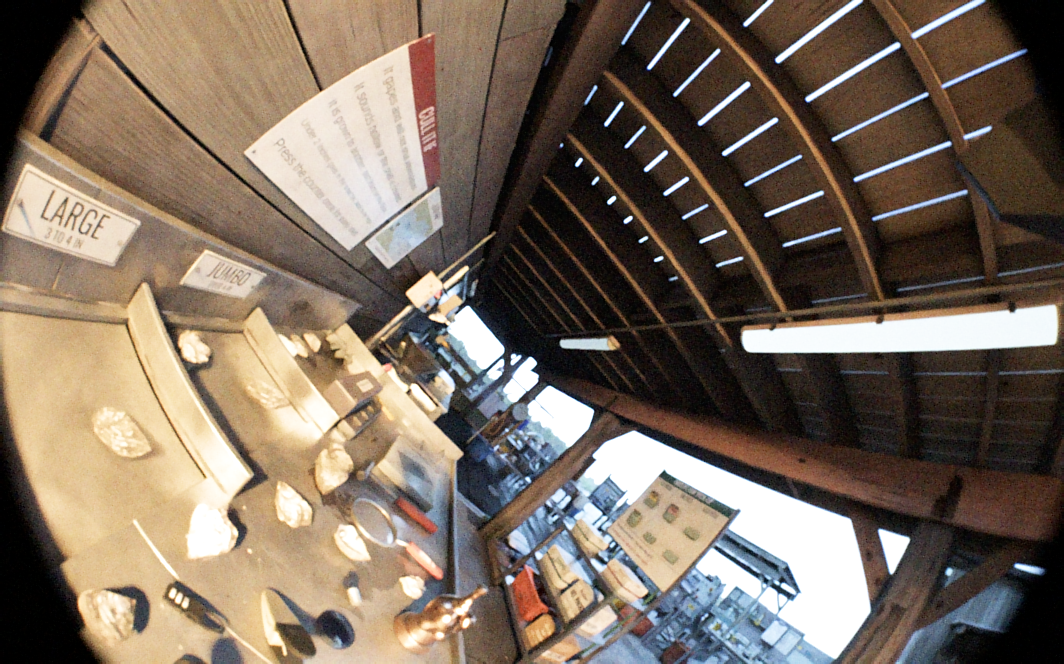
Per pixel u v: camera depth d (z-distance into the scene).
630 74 0.924
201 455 0.238
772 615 2.310
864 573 0.612
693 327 1.863
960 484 0.414
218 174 0.288
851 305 0.717
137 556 0.073
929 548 0.395
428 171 0.825
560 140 1.302
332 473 0.461
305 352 0.725
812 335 0.861
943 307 0.541
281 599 0.190
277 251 0.561
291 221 0.537
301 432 0.508
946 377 0.601
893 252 0.610
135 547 0.077
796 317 1.048
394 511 0.588
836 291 0.954
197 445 0.238
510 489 5.739
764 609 2.466
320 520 0.374
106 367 0.146
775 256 1.034
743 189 1.014
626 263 1.768
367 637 0.248
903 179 0.497
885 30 0.266
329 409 0.592
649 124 0.936
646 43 0.873
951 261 0.385
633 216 1.362
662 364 2.250
